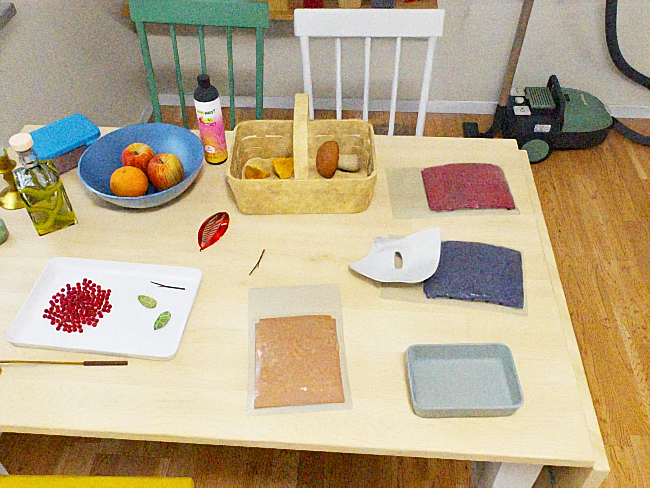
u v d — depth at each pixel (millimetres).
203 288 1156
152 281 1164
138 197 1209
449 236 1242
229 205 1318
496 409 932
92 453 1718
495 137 2723
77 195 1348
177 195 1276
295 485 1646
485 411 938
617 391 1829
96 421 967
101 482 1192
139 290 1149
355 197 1255
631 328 1989
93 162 1329
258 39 1773
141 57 2766
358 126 1366
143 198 1212
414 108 2856
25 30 1821
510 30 2573
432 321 1094
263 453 1710
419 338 1068
